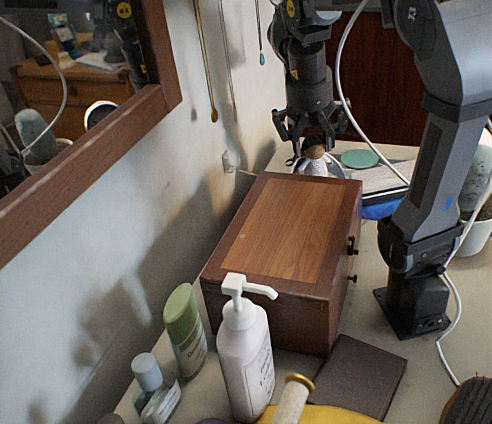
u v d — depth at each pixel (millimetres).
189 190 777
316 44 710
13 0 403
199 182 807
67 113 480
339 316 671
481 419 515
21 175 437
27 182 444
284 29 714
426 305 607
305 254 622
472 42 416
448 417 530
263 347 522
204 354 640
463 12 406
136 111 571
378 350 614
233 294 469
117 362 649
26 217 436
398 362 597
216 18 783
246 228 678
